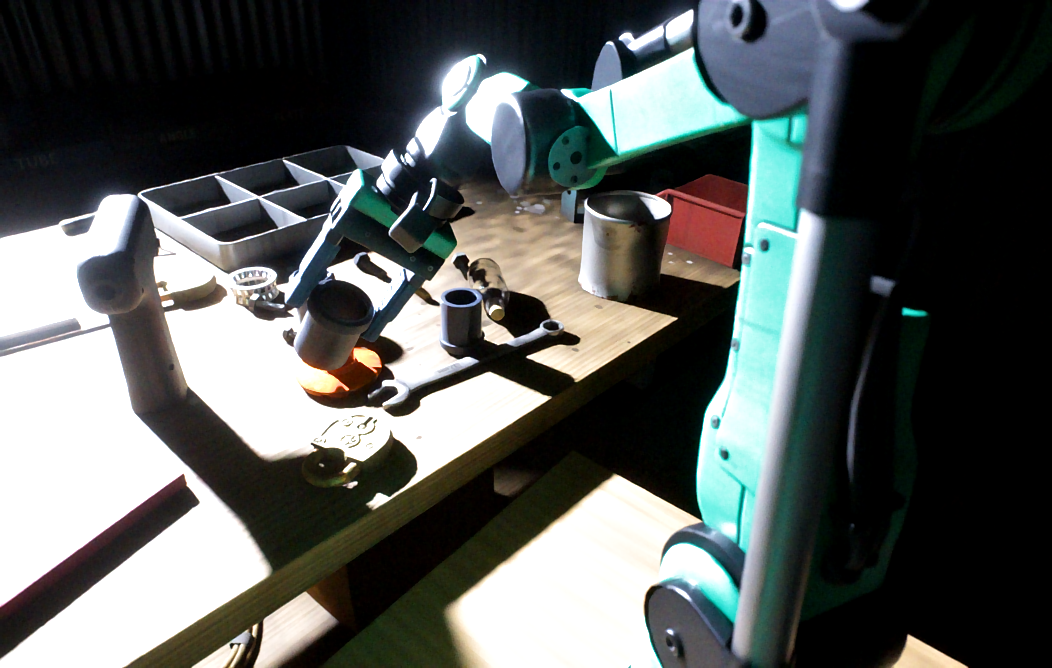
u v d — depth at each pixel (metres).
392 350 0.687
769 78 0.152
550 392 0.636
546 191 0.350
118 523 0.473
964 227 1.761
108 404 0.600
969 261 1.796
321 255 0.454
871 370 0.179
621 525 0.555
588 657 0.455
